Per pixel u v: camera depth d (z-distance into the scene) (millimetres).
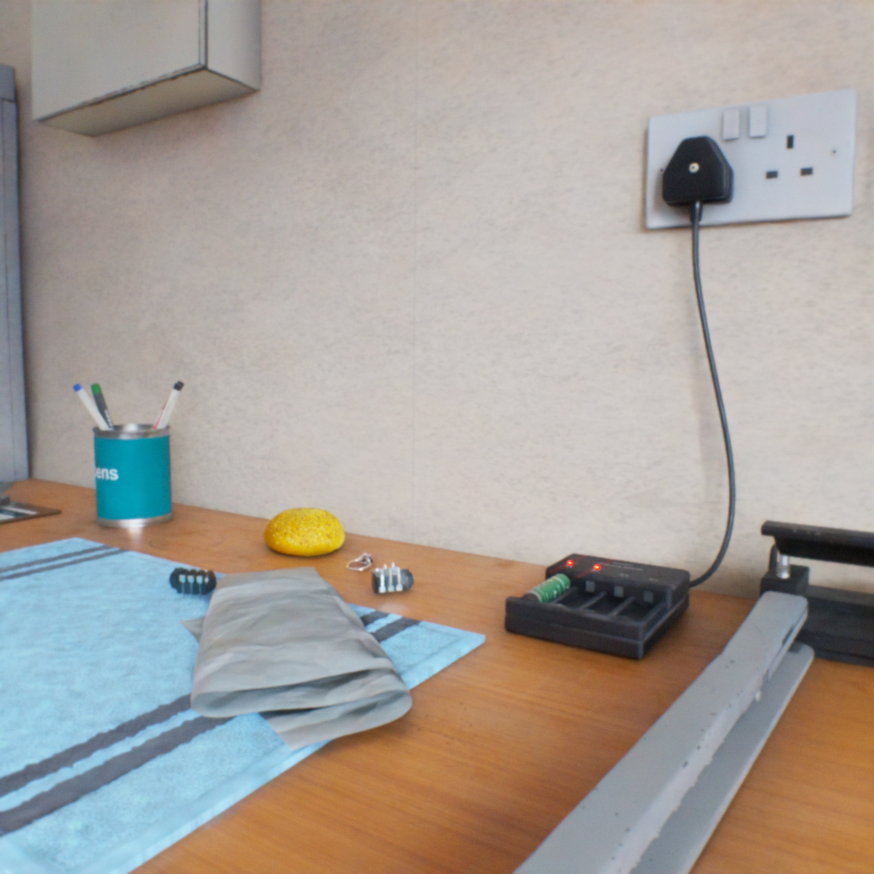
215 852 256
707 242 563
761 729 332
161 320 911
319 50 745
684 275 574
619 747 333
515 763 319
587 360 623
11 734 326
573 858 206
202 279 865
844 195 502
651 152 570
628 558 618
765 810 283
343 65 731
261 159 800
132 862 245
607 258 606
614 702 378
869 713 363
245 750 319
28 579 559
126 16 774
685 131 554
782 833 268
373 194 724
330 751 327
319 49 745
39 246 1043
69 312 1016
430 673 408
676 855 245
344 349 760
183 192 871
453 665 424
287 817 278
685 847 249
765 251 541
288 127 775
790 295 535
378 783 303
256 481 845
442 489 711
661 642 460
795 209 519
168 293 900
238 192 822
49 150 1013
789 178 519
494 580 591
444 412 703
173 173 877
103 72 802
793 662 408
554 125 619
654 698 382
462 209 673
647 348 595
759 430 554
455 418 697
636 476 609
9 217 1021
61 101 848
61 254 1015
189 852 256
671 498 595
